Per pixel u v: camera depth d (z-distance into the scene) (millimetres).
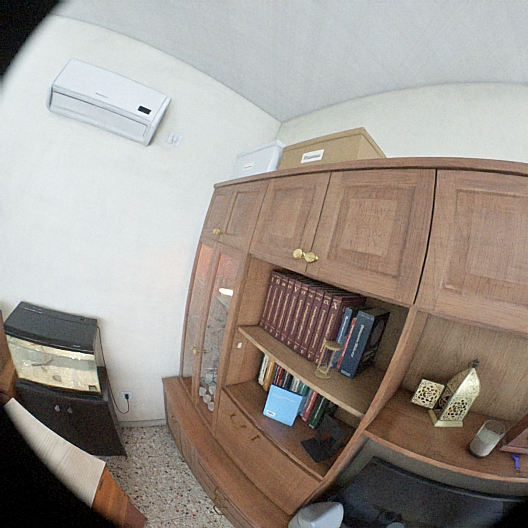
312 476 373
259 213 835
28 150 312
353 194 558
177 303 1228
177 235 1189
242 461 570
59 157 509
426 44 535
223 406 736
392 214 467
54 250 568
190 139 1128
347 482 536
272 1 483
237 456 599
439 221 386
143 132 810
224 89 1194
